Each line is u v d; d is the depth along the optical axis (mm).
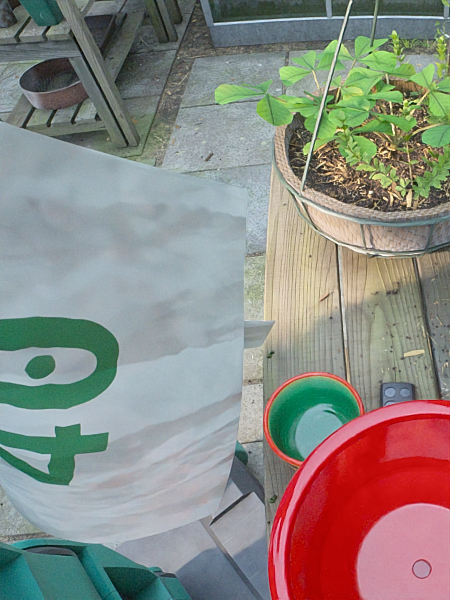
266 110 432
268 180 1715
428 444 377
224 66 2085
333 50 514
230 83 2014
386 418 314
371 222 457
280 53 2176
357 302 563
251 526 968
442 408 322
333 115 414
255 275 1501
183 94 1958
